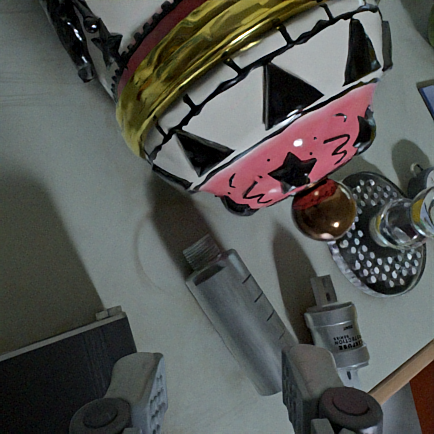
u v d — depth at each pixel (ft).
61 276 0.566
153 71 0.395
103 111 0.675
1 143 0.584
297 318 0.724
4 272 0.535
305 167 0.429
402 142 1.036
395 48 1.163
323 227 0.507
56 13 0.446
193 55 0.366
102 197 0.628
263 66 0.368
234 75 0.372
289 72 0.374
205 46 0.361
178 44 0.374
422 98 1.143
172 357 0.601
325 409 0.260
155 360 0.332
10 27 0.646
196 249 0.596
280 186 0.454
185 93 0.397
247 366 0.583
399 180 0.982
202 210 0.703
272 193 0.465
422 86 1.166
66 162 0.619
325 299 0.696
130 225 0.635
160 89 0.395
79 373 0.422
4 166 0.576
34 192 0.584
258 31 0.360
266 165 0.439
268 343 0.571
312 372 0.301
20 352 0.404
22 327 0.525
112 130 0.672
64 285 0.564
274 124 0.385
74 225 0.596
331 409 0.259
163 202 0.673
